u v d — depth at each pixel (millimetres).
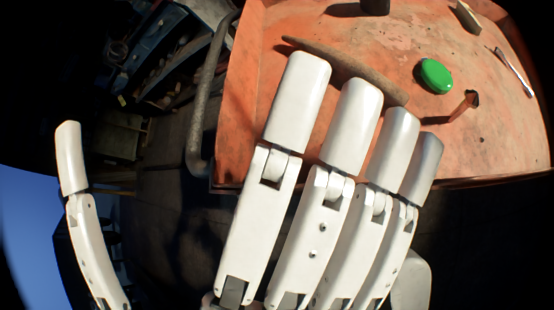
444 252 506
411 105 131
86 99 2286
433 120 117
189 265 1307
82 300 891
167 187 1593
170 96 1437
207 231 1238
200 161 203
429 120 119
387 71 145
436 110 115
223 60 1101
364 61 159
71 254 1088
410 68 130
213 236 1204
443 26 91
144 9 390
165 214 1564
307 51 179
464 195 489
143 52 725
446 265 476
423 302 293
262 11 243
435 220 579
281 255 53
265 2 240
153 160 1862
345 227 54
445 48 98
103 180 1556
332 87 175
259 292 972
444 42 97
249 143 203
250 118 206
